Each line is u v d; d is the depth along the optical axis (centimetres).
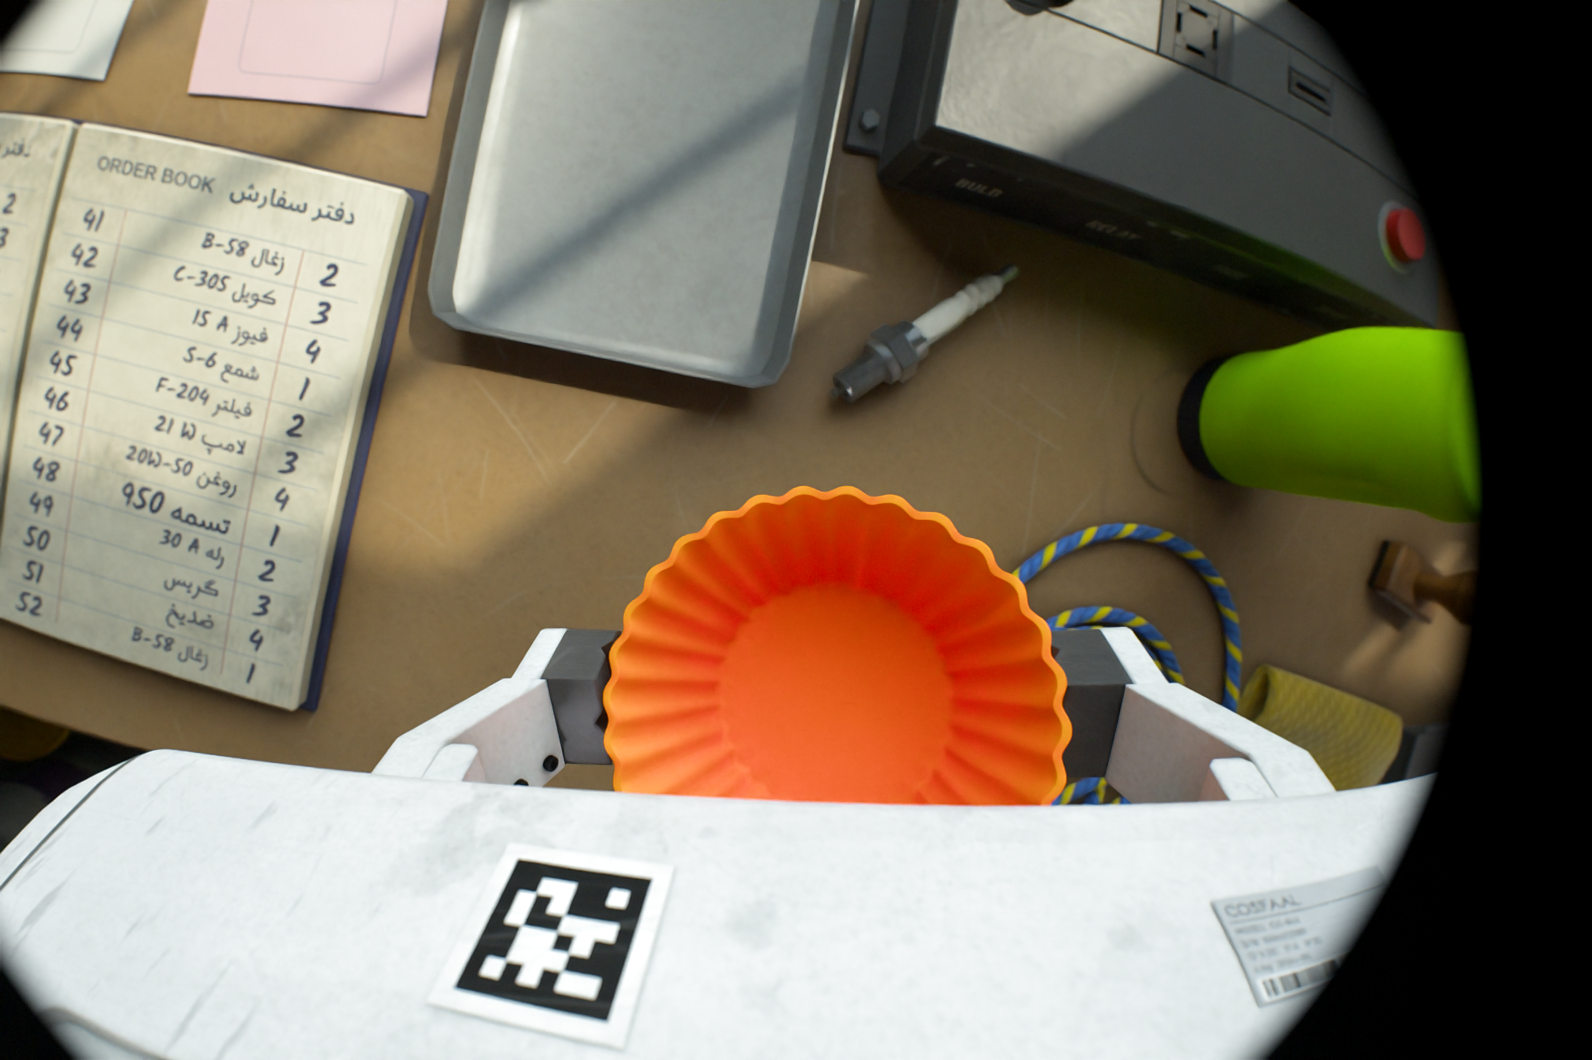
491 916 6.3
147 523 26.8
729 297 28.5
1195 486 30.6
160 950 6.0
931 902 5.9
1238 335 29.9
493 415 28.7
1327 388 21.6
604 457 29.1
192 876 6.9
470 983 5.6
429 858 7.0
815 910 6.0
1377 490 21.9
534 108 27.2
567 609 29.8
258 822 7.6
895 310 29.0
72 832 7.5
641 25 27.1
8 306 25.5
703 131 27.7
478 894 6.5
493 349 28.4
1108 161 22.6
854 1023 5.0
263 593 27.4
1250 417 25.6
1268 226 23.2
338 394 26.7
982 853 6.3
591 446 29.0
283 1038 5.2
